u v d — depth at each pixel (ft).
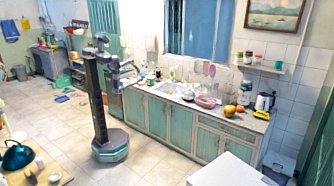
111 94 11.647
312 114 7.200
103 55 7.150
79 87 16.466
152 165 8.890
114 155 8.734
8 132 10.149
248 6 7.288
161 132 9.815
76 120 12.082
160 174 8.443
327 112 6.552
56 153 9.535
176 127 9.036
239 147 7.311
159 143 10.228
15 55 17.455
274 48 7.238
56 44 18.008
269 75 7.643
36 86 16.601
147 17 10.455
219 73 8.101
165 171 8.589
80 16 14.228
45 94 15.257
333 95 6.305
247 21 7.504
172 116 8.964
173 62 10.329
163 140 9.898
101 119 8.365
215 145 7.977
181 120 8.696
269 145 8.565
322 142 6.294
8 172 5.367
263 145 7.253
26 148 5.705
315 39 6.450
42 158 5.362
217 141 7.849
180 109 8.519
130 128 11.379
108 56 7.076
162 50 10.523
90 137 10.632
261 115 7.243
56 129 11.253
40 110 13.117
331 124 5.696
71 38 16.013
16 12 16.738
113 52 13.245
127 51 12.103
